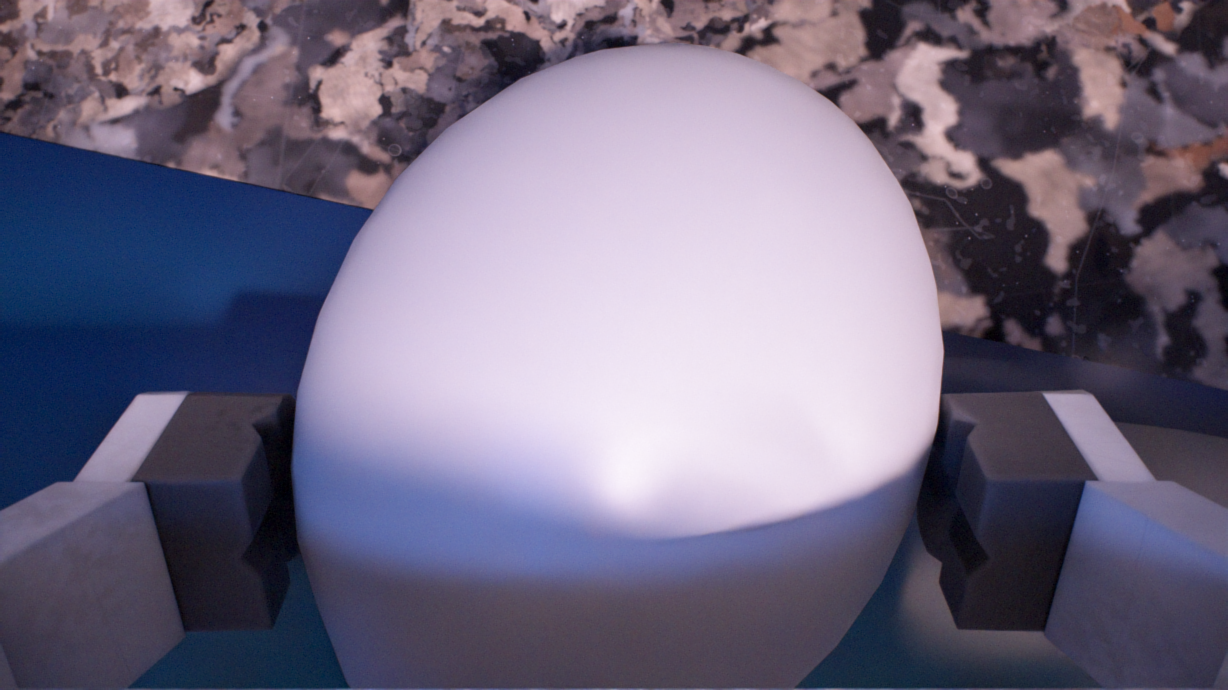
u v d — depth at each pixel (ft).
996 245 0.498
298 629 0.448
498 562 0.267
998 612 0.325
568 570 0.264
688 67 0.319
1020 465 0.306
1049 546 0.312
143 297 0.487
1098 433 0.319
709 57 0.330
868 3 0.532
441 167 0.310
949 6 0.532
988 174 0.507
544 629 0.269
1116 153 0.510
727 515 0.268
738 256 0.276
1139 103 0.517
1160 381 0.476
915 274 0.315
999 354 0.480
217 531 0.310
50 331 0.483
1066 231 0.499
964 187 0.506
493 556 0.267
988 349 0.480
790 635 0.291
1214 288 0.492
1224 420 0.472
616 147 0.289
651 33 0.528
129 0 0.533
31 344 0.481
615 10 0.531
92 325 0.484
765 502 0.271
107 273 0.490
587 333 0.266
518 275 0.274
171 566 0.316
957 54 0.525
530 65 0.523
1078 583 0.310
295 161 0.509
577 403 0.263
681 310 0.268
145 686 0.442
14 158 0.506
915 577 0.453
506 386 0.266
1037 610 0.324
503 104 0.320
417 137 0.513
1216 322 0.488
